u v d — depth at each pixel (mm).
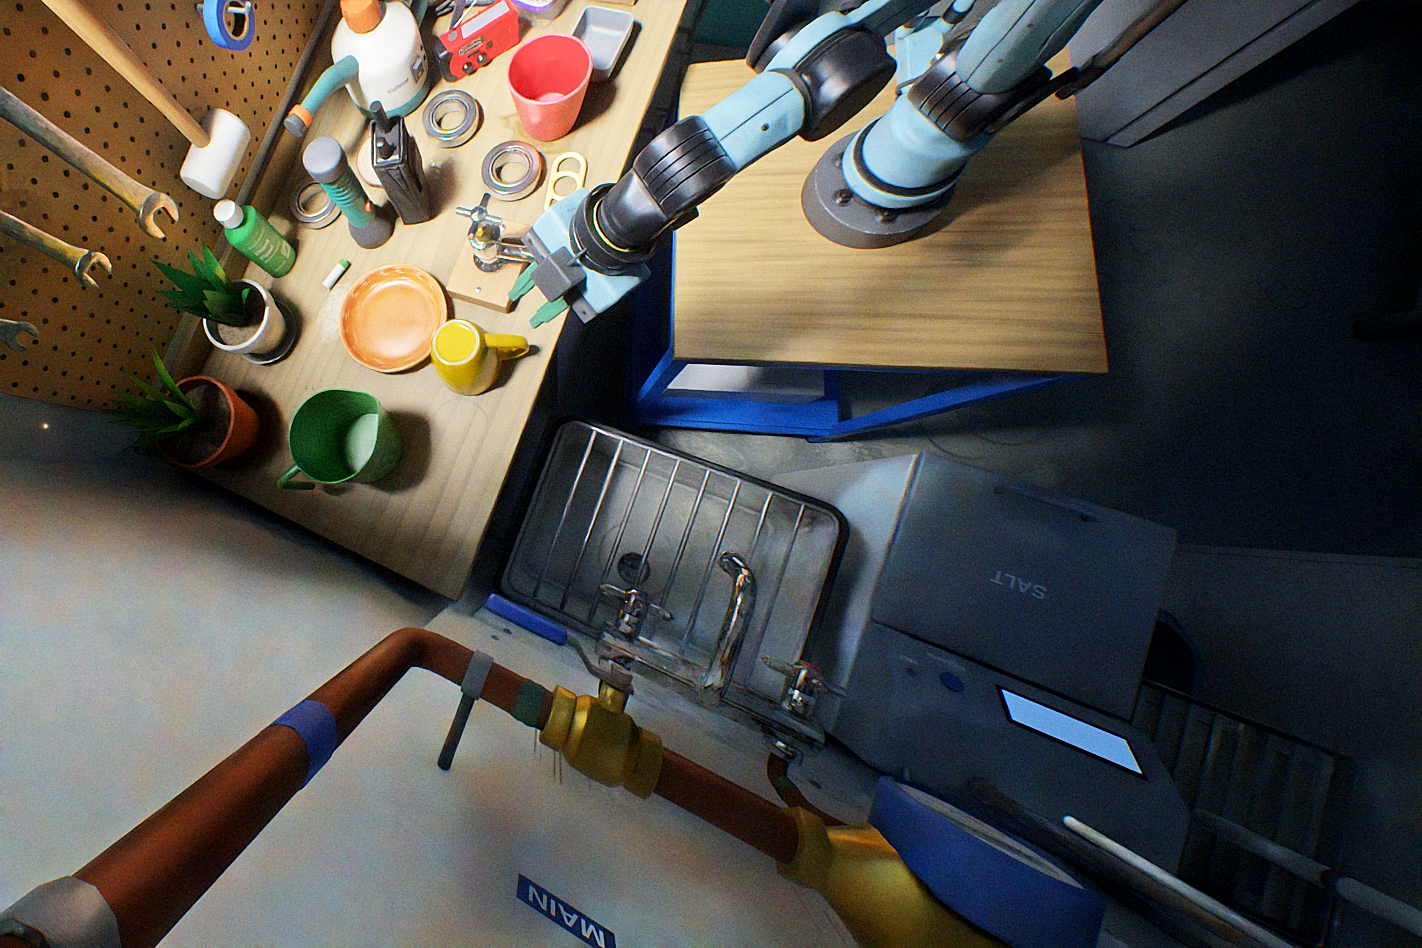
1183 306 1252
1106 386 1259
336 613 555
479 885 242
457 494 713
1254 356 1204
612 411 1526
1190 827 801
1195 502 1181
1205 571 1041
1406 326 1095
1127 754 653
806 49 329
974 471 792
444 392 745
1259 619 940
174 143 664
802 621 829
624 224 389
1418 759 732
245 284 760
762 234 778
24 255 549
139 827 126
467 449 721
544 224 448
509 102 809
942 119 562
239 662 384
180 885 118
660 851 328
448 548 702
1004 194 711
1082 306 666
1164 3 419
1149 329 1260
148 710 296
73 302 614
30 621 332
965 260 707
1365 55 1259
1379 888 726
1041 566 752
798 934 302
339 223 842
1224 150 1291
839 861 260
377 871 227
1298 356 1185
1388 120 1226
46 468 640
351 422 767
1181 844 606
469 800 301
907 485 823
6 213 480
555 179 758
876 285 728
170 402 624
